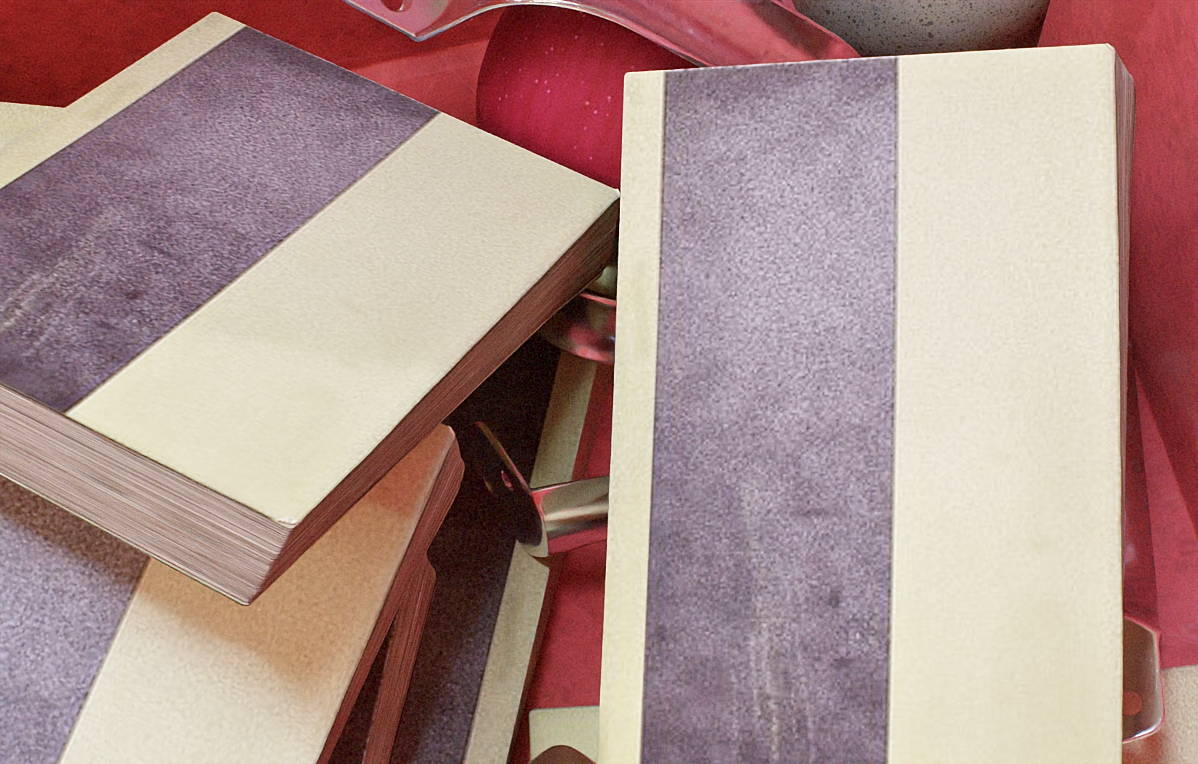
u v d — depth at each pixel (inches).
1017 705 19.67
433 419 19.66
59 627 19.38
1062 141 20.73
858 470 20.55
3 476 17.88
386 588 19.58
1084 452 20.06
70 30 24.42
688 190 21.57
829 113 21.37
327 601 19.53
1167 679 22.11
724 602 20.58
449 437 19.94
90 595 19.47
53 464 17.67
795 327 21.01
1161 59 22.27
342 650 19.43
